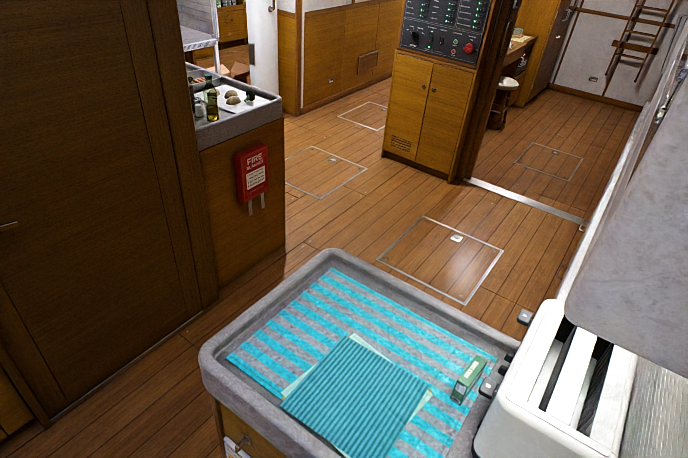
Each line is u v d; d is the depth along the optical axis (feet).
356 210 10.293
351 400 3.025
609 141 14.746
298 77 13.615
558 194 11.626
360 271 4.074
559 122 15.783
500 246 9.605
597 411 2.335
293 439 2.720
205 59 18.422
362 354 3.339
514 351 3.435
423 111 11.092
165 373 6.487
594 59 17.393
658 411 2.246
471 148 11.277
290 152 12.356
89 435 5.684
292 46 13.131
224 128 6.419
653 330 1.063
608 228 1.043
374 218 10.088
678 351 1.051
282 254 8.832
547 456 2.315
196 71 7.834
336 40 14.464
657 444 2.063
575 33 17.364
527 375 2.484
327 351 3.350
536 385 2.748
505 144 13.907
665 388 2.306
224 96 7.180
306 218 9.883
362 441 2.801
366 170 11.864
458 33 9.741
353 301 3.789
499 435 2.462
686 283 0.970
